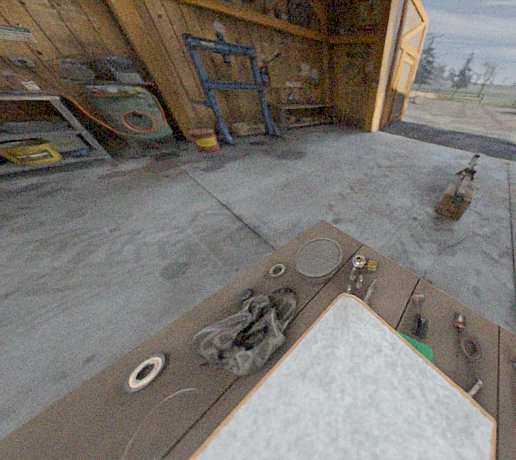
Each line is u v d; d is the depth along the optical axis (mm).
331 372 247
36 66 1559
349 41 3249
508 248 1276
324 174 2022
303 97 3800
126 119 1753
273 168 2047
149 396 219
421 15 3648
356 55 3432
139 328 729
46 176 1564
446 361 269
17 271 877
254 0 2431
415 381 246
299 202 1539
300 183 1811
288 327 290
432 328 305
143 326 735
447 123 5737
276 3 2693
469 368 265
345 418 214
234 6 2261
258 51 2790
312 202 1554
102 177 1619
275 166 2095
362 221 1395
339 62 3712
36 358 635
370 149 2905
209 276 933
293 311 303
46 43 1549
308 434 203
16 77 1341
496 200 1838
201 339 249
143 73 1851
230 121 2928
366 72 3483
